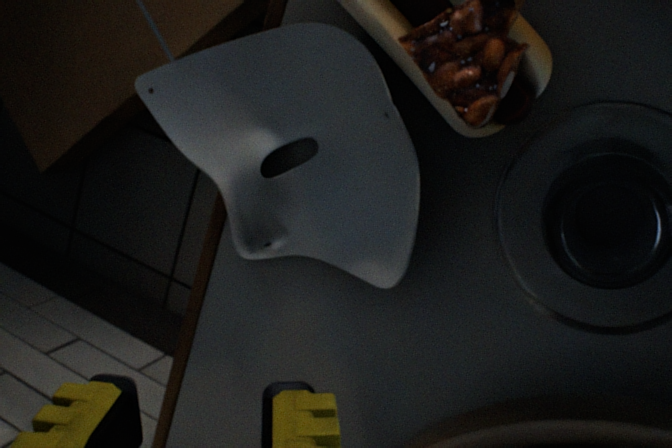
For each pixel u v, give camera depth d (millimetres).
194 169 1527
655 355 375
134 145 1572
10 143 1706
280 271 447
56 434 162
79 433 164
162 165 1554
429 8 348
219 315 469
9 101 1551
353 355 439
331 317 440
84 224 1662
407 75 366
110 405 177
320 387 451
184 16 1356
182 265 1580
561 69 368
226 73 421
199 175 1525
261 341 461
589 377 390
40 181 1690
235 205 431
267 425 172
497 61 326
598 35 358
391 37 355
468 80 332
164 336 1547
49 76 1498
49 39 1482
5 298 1471
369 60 366
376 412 440
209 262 465
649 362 376
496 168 389
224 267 461
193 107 422
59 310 1502
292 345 453
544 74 331
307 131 421
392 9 358
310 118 419
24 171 1704
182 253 1575
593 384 389
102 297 1620
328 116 410
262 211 432
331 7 406
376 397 438
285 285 447
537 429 274
